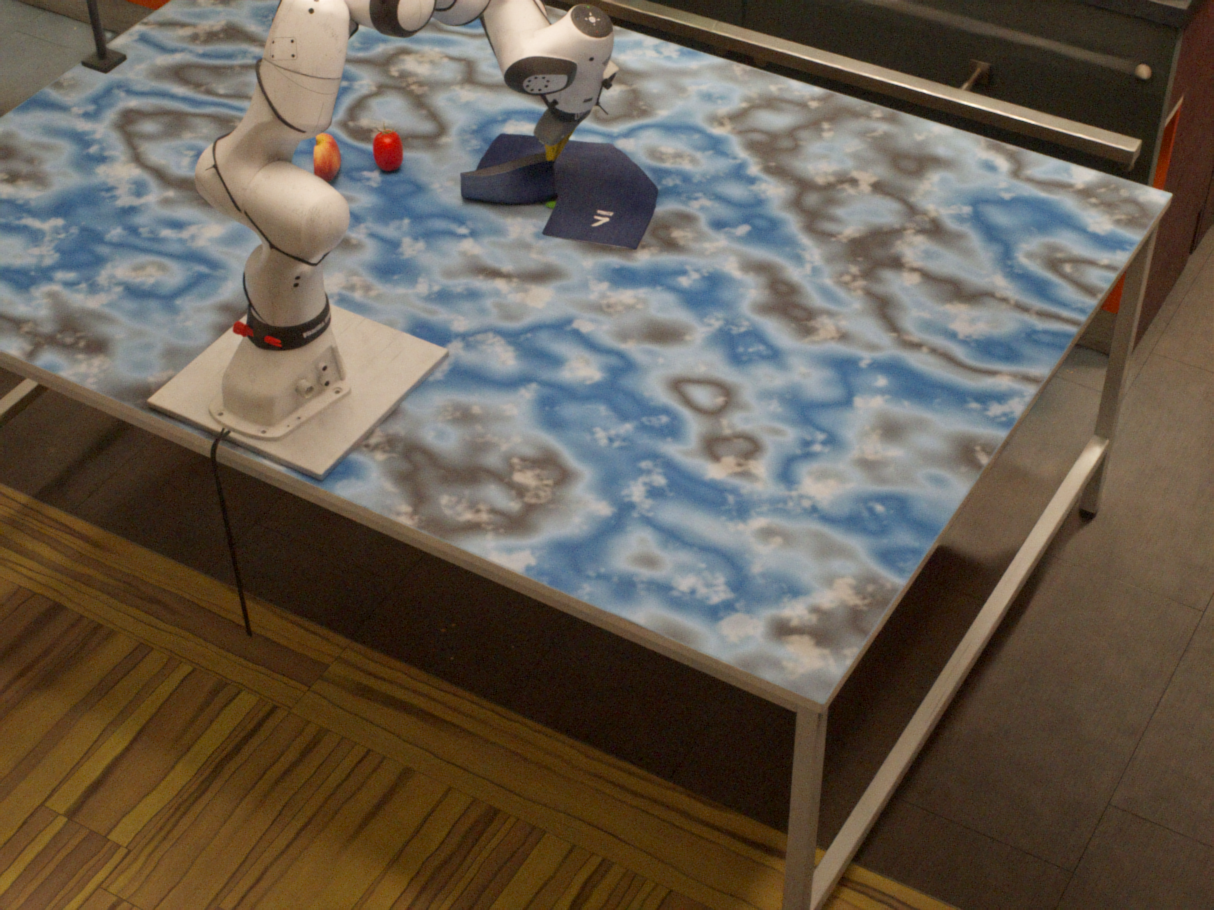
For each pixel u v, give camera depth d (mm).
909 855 3368
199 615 3788
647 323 3208
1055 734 3550
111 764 3534
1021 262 3308
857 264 3311
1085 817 3419
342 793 3480
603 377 3114
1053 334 3173
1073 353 4300
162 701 3636
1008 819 3418
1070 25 3699
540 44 3115
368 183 3498
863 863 3357
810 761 2740
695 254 3337
